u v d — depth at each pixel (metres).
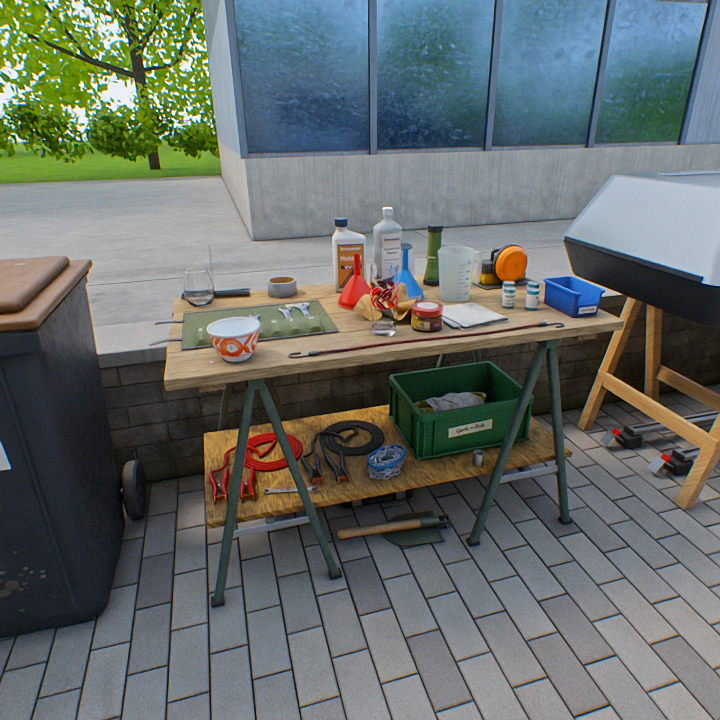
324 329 1.370
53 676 1.295
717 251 1.394
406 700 1.229
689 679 1.265
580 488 1.927
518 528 1.742
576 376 2.384
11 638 1.398
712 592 1.503
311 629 1.404
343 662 1.318
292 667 1.314
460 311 1.474
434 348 1.287
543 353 1.442
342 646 1.358
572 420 2.363
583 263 1.895
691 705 1.209
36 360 1.092
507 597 1.489
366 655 1.334
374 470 1.540
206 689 1.259
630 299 2.099
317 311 1.518
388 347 1.275
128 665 1.325
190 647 1.361
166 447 1.957
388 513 1.818
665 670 1.286
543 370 2.316
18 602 1.340
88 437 1.389
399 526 1.704
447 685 1.260
